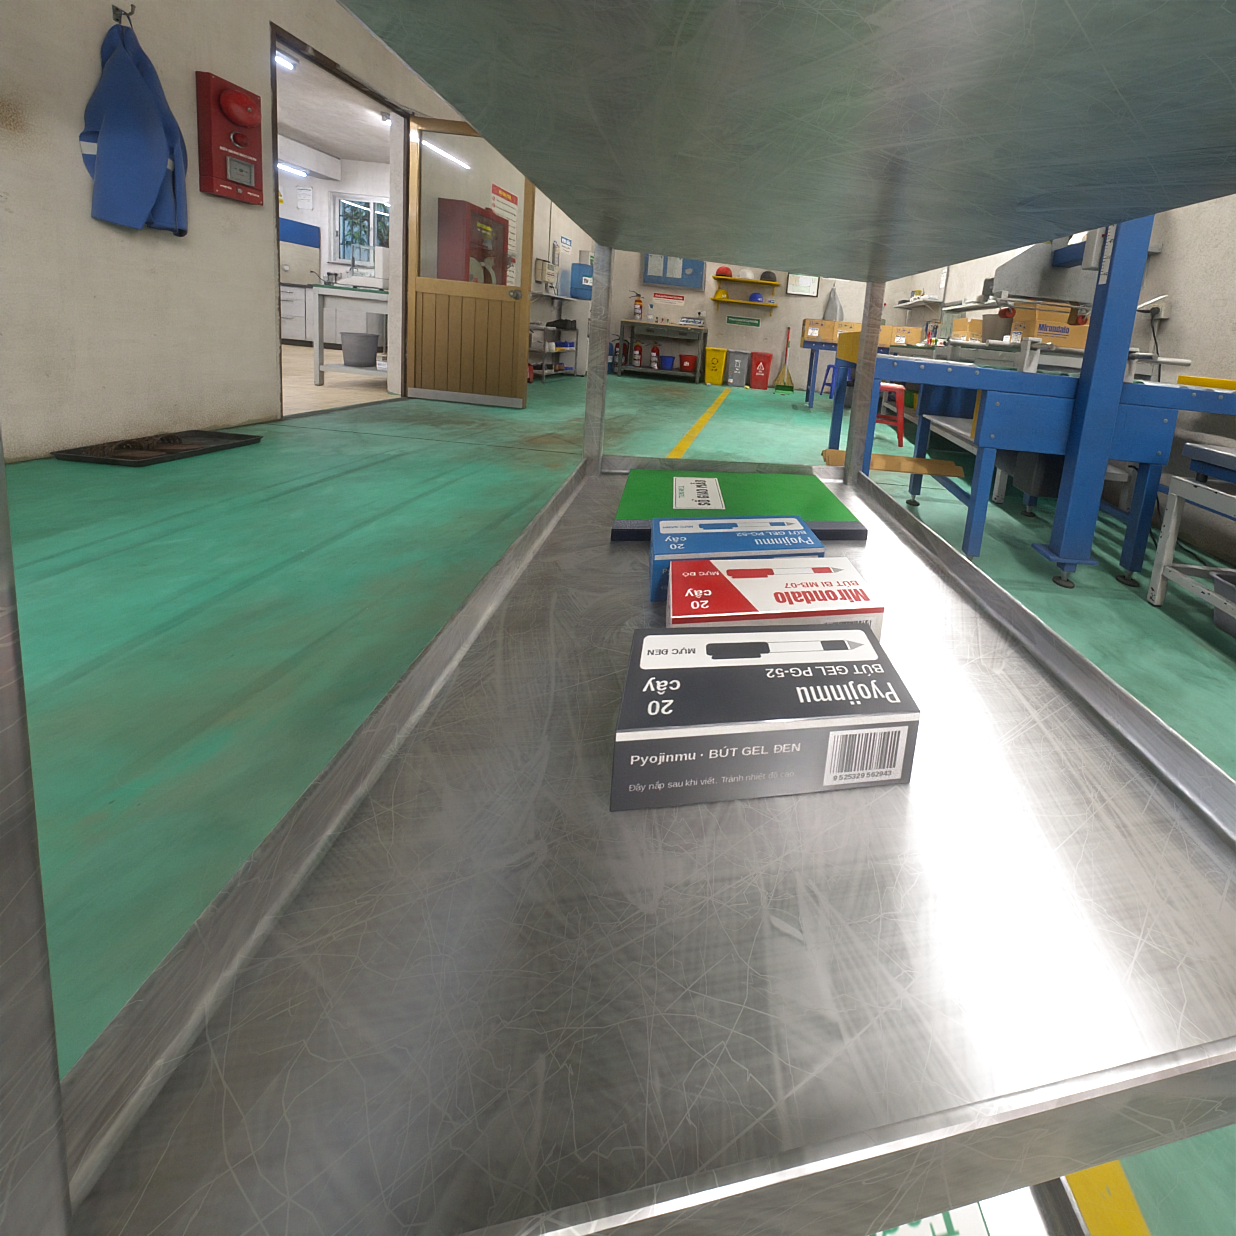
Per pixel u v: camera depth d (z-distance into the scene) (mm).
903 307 6242
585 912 175
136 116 1708
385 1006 147
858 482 742
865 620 328
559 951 164
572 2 151
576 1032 145
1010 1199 308
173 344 1963
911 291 6266
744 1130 131
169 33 1852
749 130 232
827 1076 142
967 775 249
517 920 171
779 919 179
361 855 186
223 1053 135
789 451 2854
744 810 219
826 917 181
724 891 186
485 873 184
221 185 2022
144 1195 113
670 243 561
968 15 139
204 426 2102
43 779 613
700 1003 154
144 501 1395
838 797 230
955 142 222
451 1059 138
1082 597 1392
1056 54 152
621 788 211
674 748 213
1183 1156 407
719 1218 107
